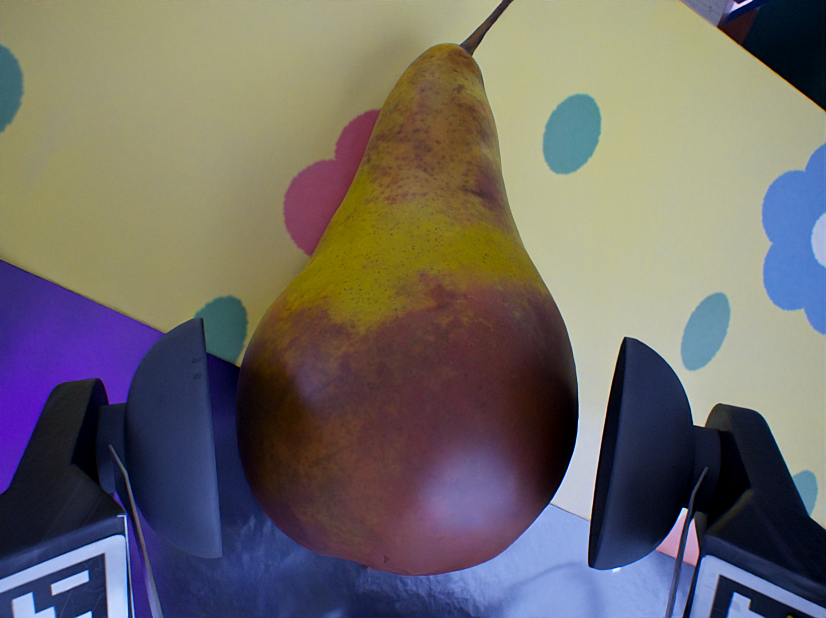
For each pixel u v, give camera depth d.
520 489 0.094
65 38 0.131
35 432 0.076
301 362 0.094
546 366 0.098
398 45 0.150
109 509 0.063
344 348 0.093
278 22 0.142
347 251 0.109
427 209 0.112
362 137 0.149
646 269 0.173
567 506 0.173
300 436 0.091
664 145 0.172
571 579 0.174
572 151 0.164
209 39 0.138
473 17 0.154
